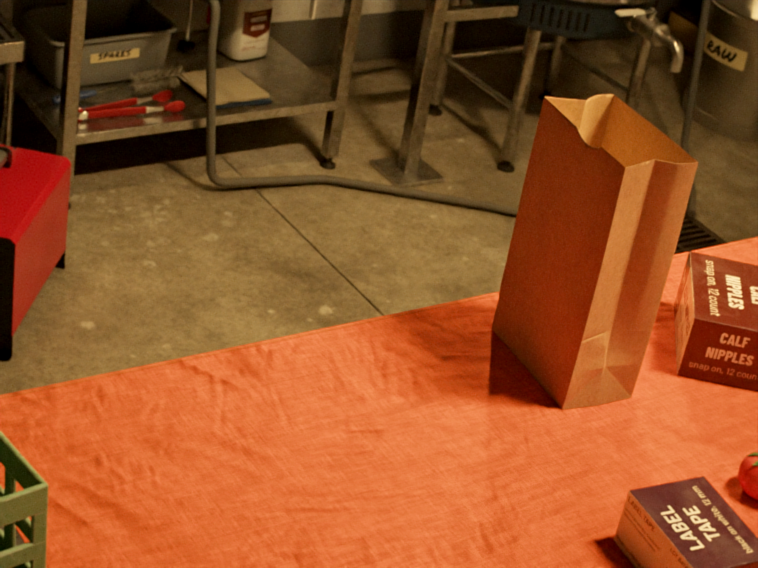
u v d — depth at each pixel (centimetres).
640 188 149.7
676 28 511.9
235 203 374.7
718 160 439.8
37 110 360.7
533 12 390.7
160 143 395.4
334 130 391.6
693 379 169.5
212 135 365.8
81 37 338.5
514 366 166.4
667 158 154.4
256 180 379.6
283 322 333.8
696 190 420.5
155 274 342.1
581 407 161.6
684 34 509.2
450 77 459.2
